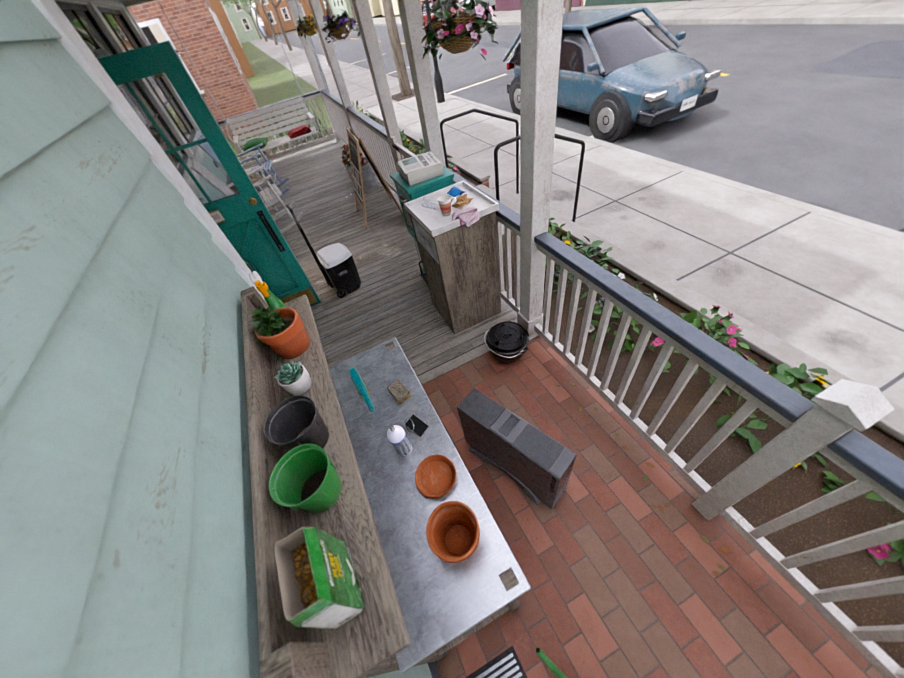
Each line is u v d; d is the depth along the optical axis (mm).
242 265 1418
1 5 671
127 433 503
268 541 637
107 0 4262
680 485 1799
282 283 3158
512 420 1706
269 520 674
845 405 926
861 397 929
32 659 290
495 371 2506
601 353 2450
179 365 693
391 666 869
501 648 1501
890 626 1140
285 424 870
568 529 1757
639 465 1900
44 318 445
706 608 1470
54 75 744
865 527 1559
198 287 942
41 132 607
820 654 1327
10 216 477
